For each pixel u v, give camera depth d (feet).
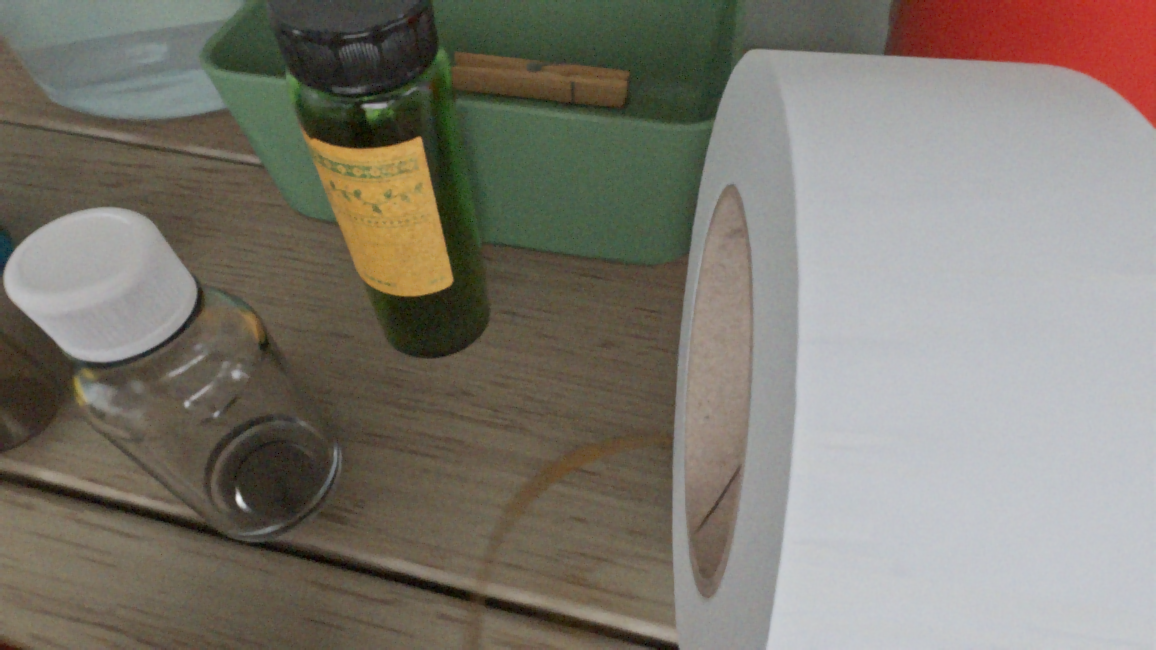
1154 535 0.202
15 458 0.564
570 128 0.556
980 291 0.212
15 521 0.531
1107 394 0.204
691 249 0.541
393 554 0.517
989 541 0.206
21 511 0.536
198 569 0.509
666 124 0.538
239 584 0.502
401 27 0.391
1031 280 0.213
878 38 0.986
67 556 0.514
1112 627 0.209
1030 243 0.217
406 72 0.411
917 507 0.206
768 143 0.276
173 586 0.501
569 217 0.648
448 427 0.586
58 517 0.533
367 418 0.591
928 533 0.207
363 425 0.586
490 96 0.879
